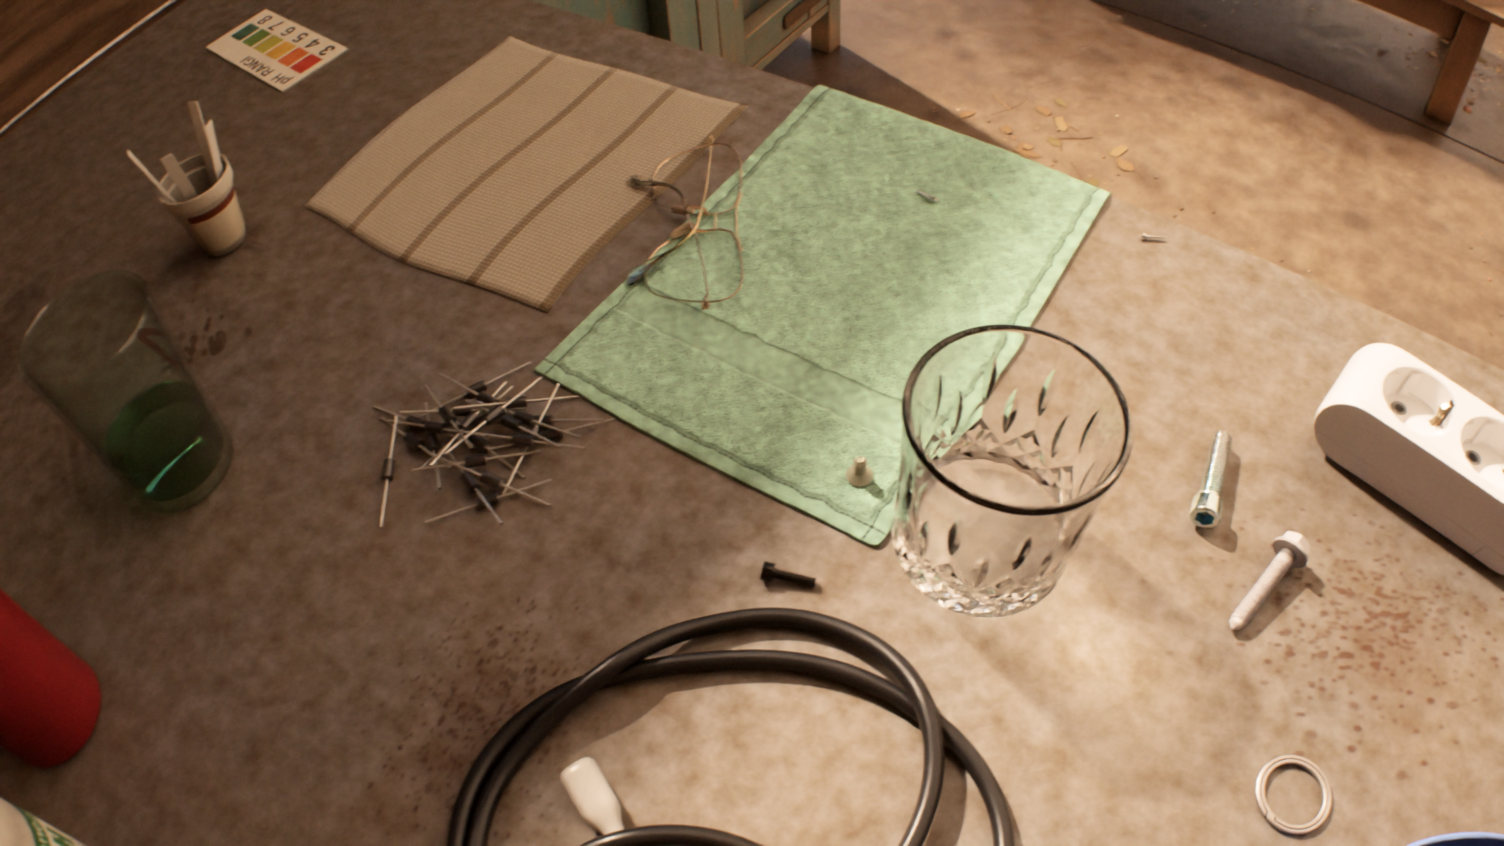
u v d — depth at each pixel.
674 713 0.399
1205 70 1.974
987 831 0.365
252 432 0.491
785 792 0.378
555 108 0.634
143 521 0.461
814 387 0.489
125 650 0.420
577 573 0.437
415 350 0.517
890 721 0.393
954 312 0.514
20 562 0.449
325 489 0.468
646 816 0.374
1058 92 1.930
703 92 0.637
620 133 0.614
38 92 1.112
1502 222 1.699
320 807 0.378
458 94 0.650
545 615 0.426
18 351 0.538
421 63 0.679
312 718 0.400
